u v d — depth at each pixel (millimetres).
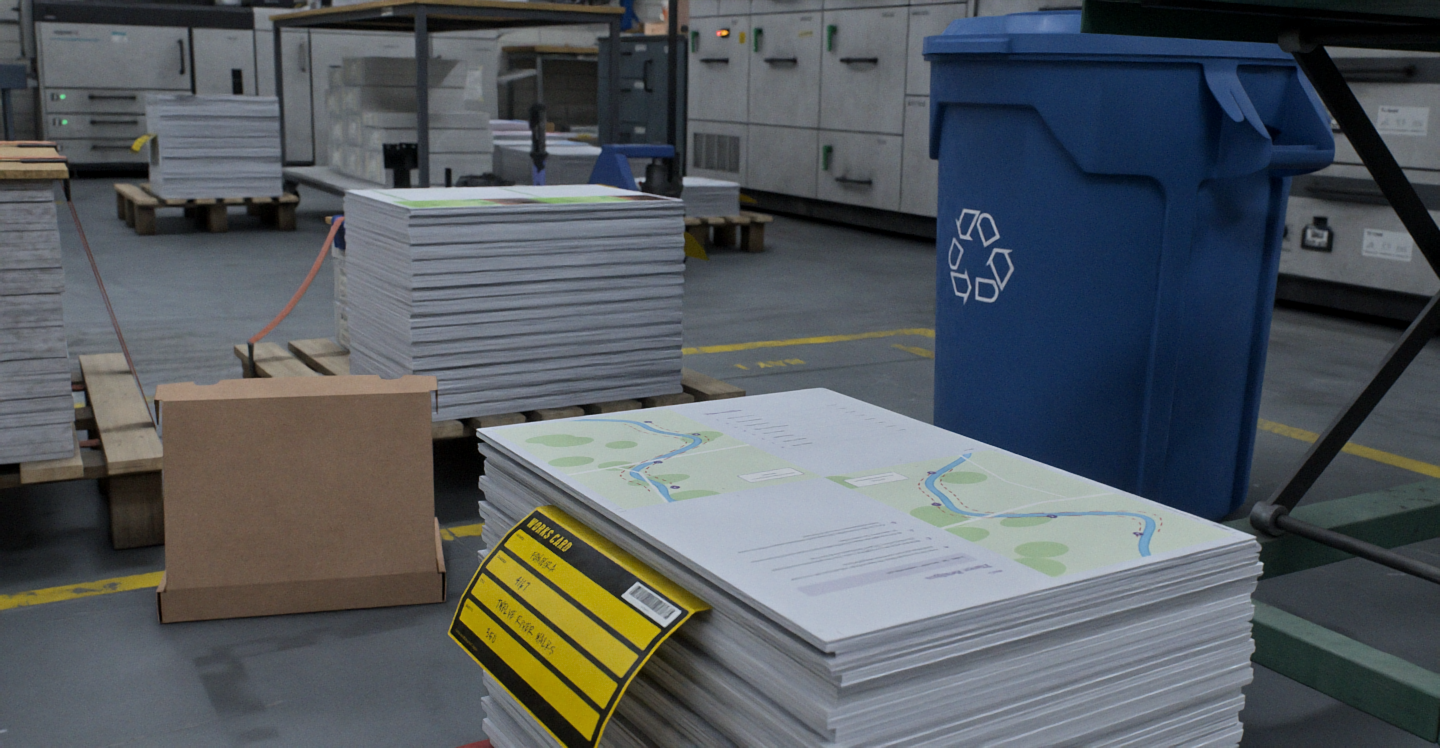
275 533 1610
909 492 884
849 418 1076
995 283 1970
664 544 775
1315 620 1684
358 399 1639
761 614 701
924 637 677
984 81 1914
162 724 1343
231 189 5358
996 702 710
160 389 1599
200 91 7945
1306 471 1395
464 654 1522
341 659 1501
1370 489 2254
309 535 1620
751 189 6761
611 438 997
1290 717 1420
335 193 5391
